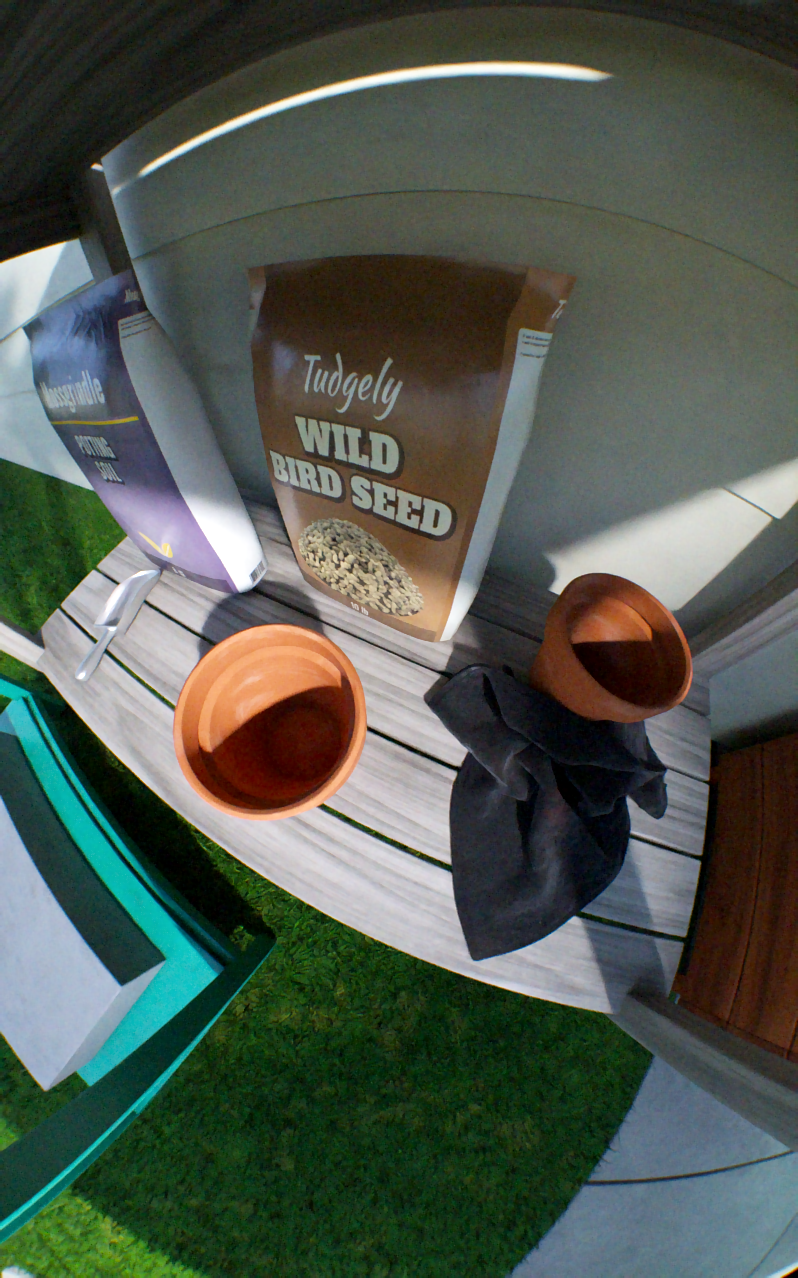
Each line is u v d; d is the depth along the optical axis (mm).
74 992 182
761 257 88
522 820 294
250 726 305
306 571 415
